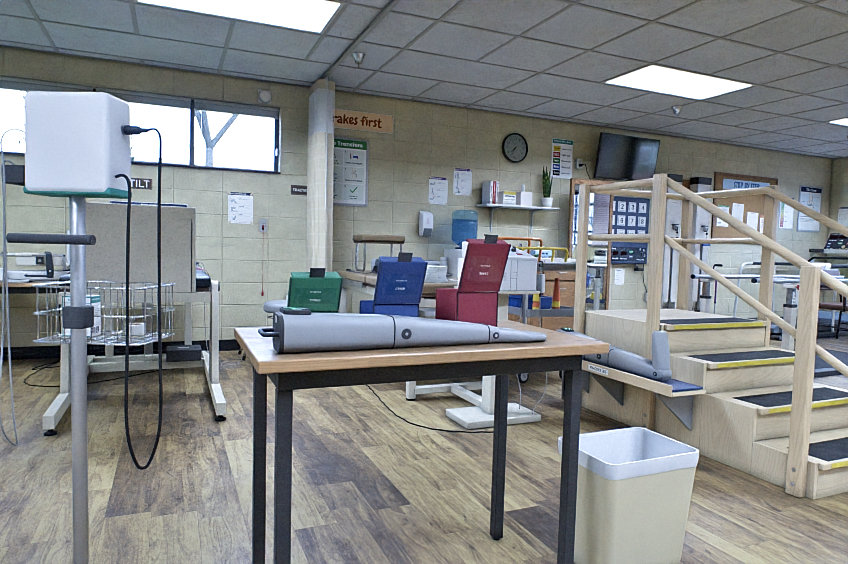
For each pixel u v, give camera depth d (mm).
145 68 4857
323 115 5008
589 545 1744
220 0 3528
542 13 3596
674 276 7162
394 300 1589
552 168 6526
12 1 3611
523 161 6375
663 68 4591
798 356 2360
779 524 2121
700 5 3411
